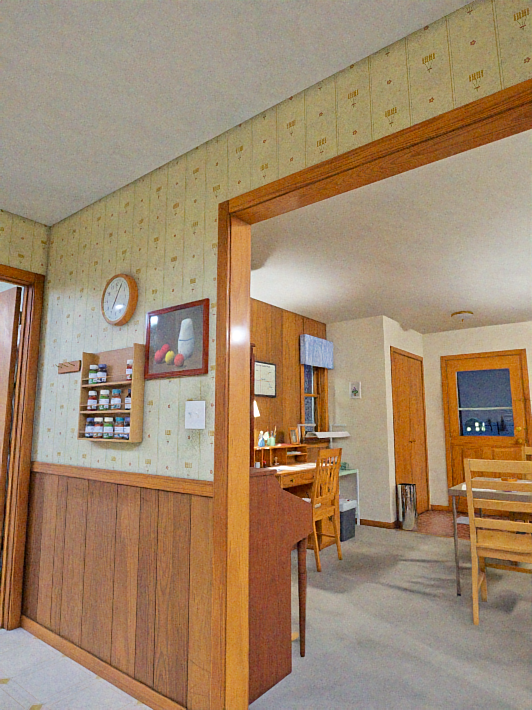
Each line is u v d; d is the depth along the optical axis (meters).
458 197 2.508
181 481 1.831
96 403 2.263
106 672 1.982
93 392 2.255
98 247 2.474
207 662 1.650
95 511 2.195
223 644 1.599
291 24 1.412
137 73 1.613
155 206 2.191
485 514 5.644
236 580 1.676
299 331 5.185
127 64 1.572
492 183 2.357
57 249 2.773
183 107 1.792
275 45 1.493
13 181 2.337
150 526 1.933
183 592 1.767
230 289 1.805
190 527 1.789
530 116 1.244
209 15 1.380
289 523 2.149
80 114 1.829
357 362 5.385
